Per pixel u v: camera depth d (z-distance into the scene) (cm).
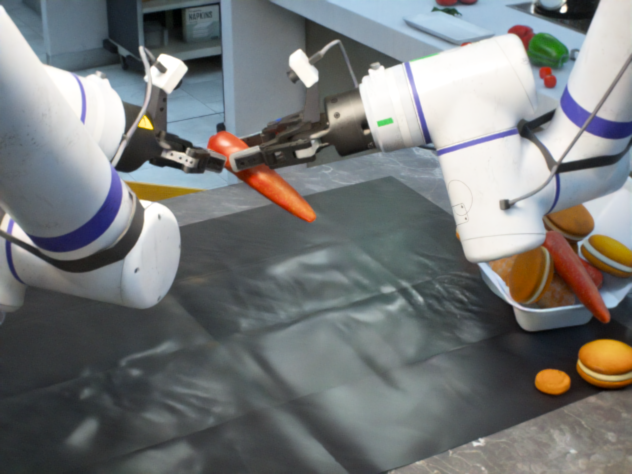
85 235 100.8
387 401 147.8
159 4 541.2
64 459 136.5
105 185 100.1
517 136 136.8
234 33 390.2
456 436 140.7
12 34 85.1
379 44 308.9
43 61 596.0
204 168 132.1
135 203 104.6
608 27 129.4
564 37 294.0
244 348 159.2
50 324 165.5
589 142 138.1
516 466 135.2
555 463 135.6
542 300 162.5
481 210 134.9
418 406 146.7
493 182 134.3
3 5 706.2
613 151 139.2
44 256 104.9
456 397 148.4
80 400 147.9
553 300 162.0
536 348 159.2
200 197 206.5
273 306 170.3
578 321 163.6
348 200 204.8
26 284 113.1
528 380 151.9
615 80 126.8
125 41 555.3
